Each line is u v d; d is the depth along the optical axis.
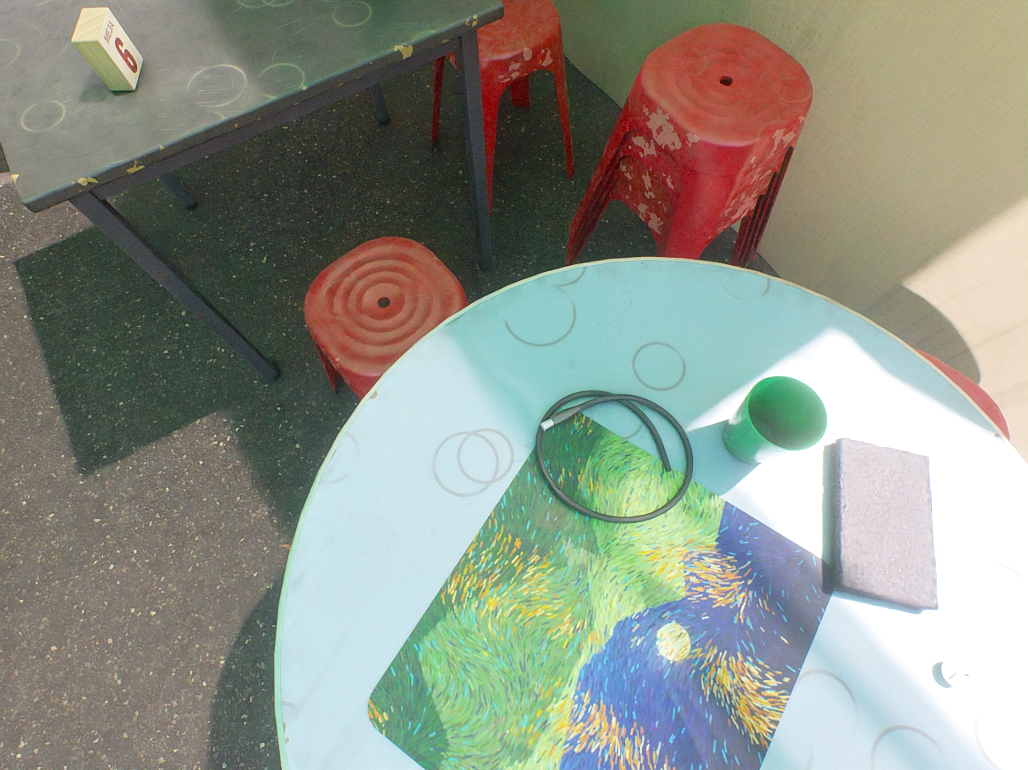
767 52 0.959
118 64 0.752
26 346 1.459
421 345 0.629
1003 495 0.560
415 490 0.566
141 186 1.661
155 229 1.600
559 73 1.345
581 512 0.551
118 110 0.772
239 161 1.696
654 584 0.529
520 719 0.487
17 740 1.119
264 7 0.852
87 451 1.349
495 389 0.608
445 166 1.682
